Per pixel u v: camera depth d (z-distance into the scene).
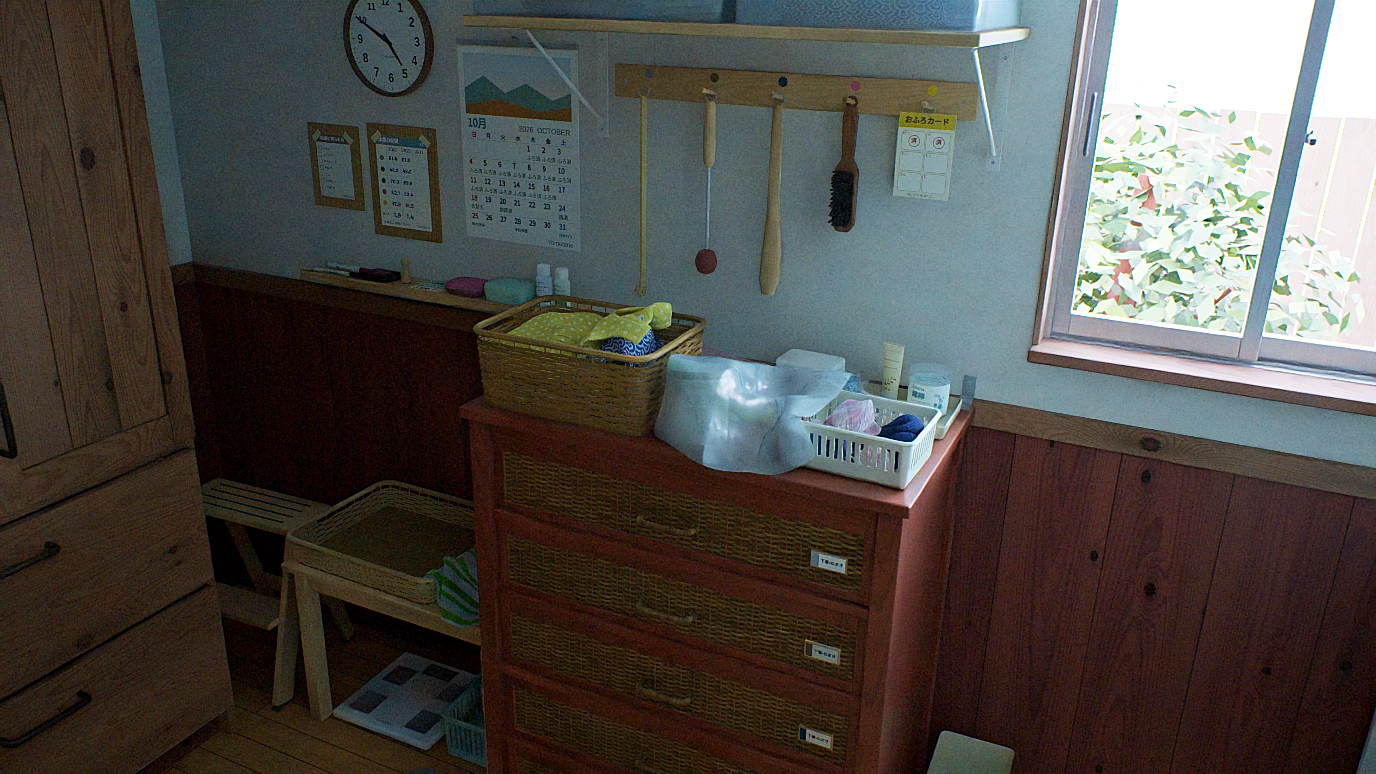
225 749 2.491
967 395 2.001
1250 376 1.777
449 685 2.692
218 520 3.069
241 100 2.592
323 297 2.648
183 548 2.288
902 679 1.911
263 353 2.824
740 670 1.849
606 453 1.834
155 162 2.695
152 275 2.102
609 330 1.853
